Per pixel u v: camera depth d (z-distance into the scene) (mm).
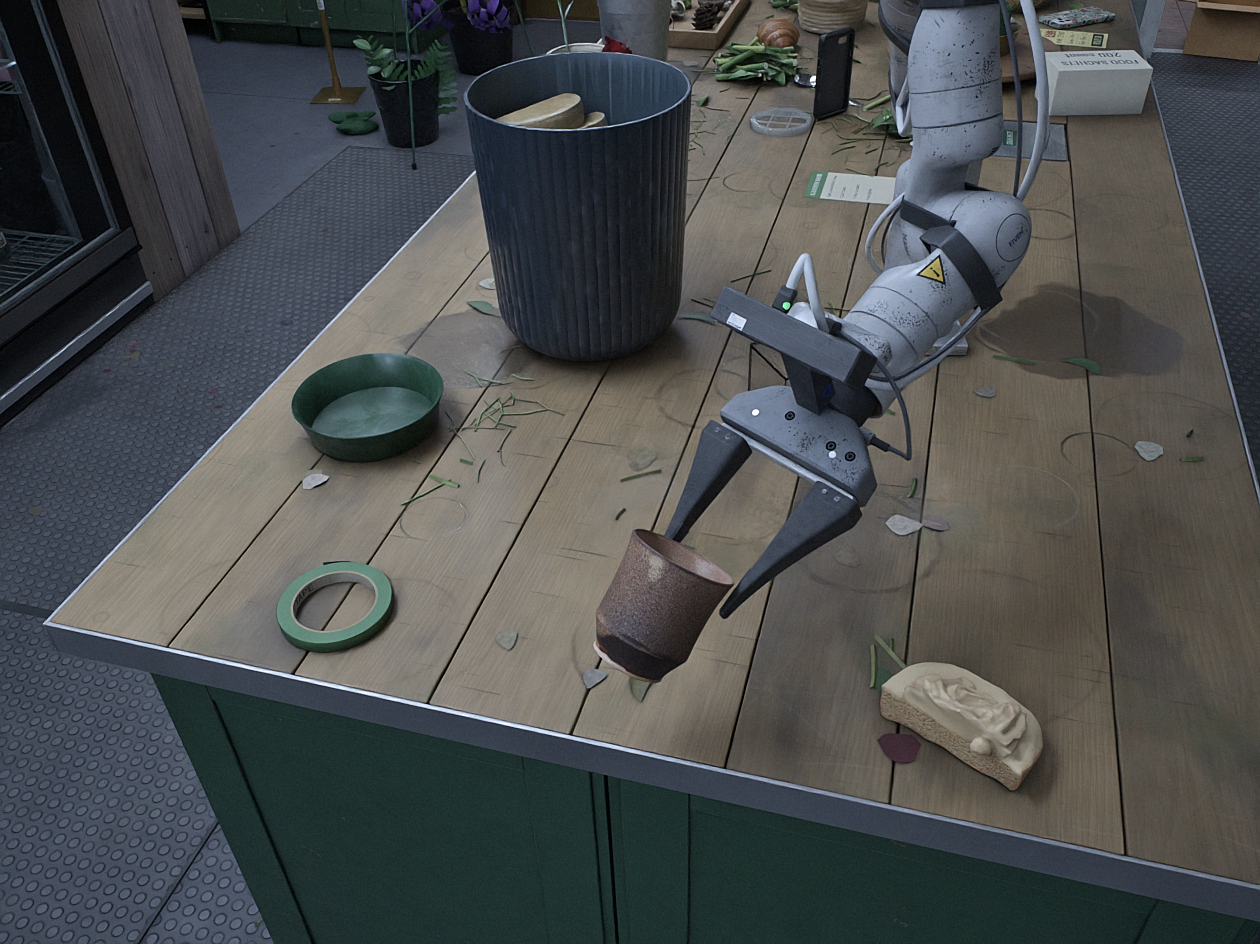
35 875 1804
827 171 1758
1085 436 1183
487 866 1146
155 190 3255
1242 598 986
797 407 855
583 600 1012
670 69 1250
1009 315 1387
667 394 1273
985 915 951
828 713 900
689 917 1094
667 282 1277
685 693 921
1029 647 949
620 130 1113
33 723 2056
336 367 1270
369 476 1170
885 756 864
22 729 2046
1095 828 808
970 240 848
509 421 1241
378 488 1153
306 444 1219
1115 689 910
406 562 1061
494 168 1171
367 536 1093
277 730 1097
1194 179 3789
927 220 881
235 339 3142
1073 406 1228
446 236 1618
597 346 1278
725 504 1114
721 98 2036
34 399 2939
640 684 929
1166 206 1618
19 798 1924
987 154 848
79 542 2462
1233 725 877
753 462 1167
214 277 3447
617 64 1298
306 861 1258
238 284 3405
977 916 956
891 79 1123
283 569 1059
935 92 832
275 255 3553
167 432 2789
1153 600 988
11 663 2178
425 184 3961
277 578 1049
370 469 1179
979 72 820
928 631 967
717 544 1066
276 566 1062
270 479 1171
